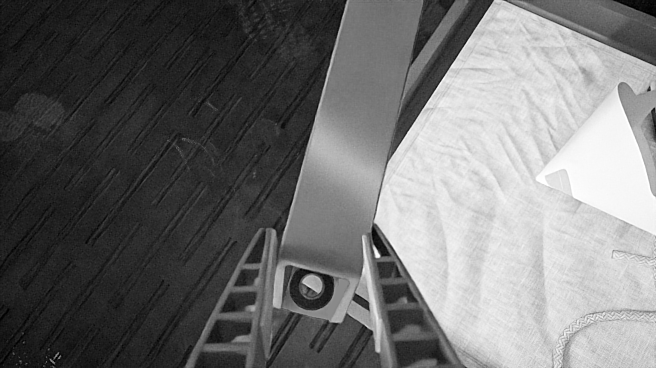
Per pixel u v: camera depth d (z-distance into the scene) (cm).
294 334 124.1
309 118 143.8
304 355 122.1
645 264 45.0
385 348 10.8
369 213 14.8
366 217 14.8
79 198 143.6
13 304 135.1
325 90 15.5
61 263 137.5
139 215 139.6
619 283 46.1
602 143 41.2
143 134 148.3
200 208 138.3
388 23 16.2
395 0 16.4
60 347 129.6
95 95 155.0
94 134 150.2
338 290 16.5
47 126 153.1
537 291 46.6
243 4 160.3
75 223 141.1
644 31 50.7
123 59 158.4
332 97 15.5
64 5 168.8
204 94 150.6
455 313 46.8
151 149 146.3
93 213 141.5
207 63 154.2
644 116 49.2
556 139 51.4
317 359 121.5
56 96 156.5
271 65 151.3
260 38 155.1
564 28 55.6
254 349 10.6
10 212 144.6
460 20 55.1
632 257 45.4
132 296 132.0
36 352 129.9
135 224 138.9
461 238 49.1
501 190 50.2
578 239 47.8
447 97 54.4
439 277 48.1
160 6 163.9
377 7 16.3
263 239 15.1
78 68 159.2
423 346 10.9
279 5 158.5
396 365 10.0
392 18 16.2
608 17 51.8
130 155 146.4
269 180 138.7
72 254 138.0
